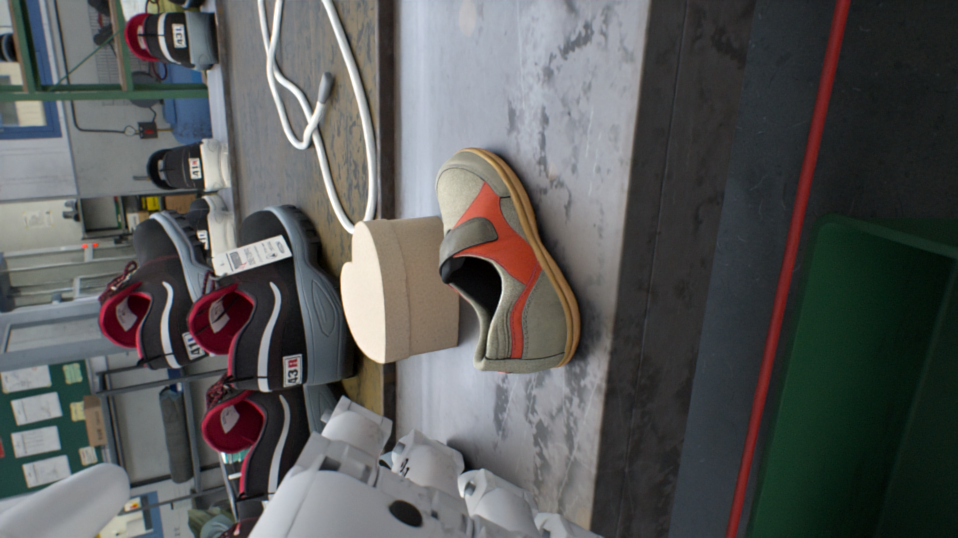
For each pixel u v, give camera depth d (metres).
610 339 0.332
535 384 0.401
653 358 0.349
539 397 0.399
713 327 1.290
